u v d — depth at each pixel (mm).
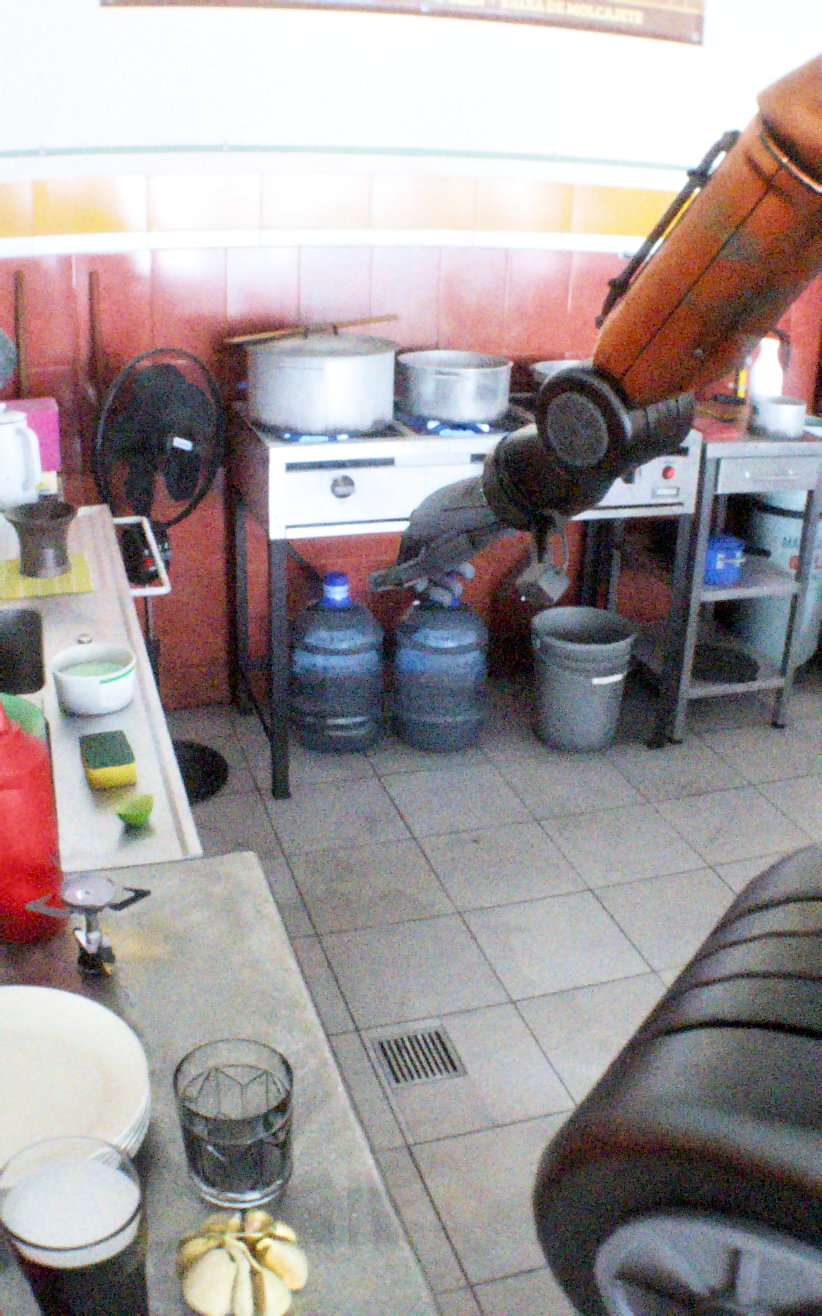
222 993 1019
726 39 3265
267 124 2989
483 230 3280
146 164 2934
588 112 3237
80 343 3057
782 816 3074
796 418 3171
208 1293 685
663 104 3292
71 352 3058
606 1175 181
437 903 2684
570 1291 204
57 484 2956
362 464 3384
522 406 3344
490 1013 2332
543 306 3422
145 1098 831
